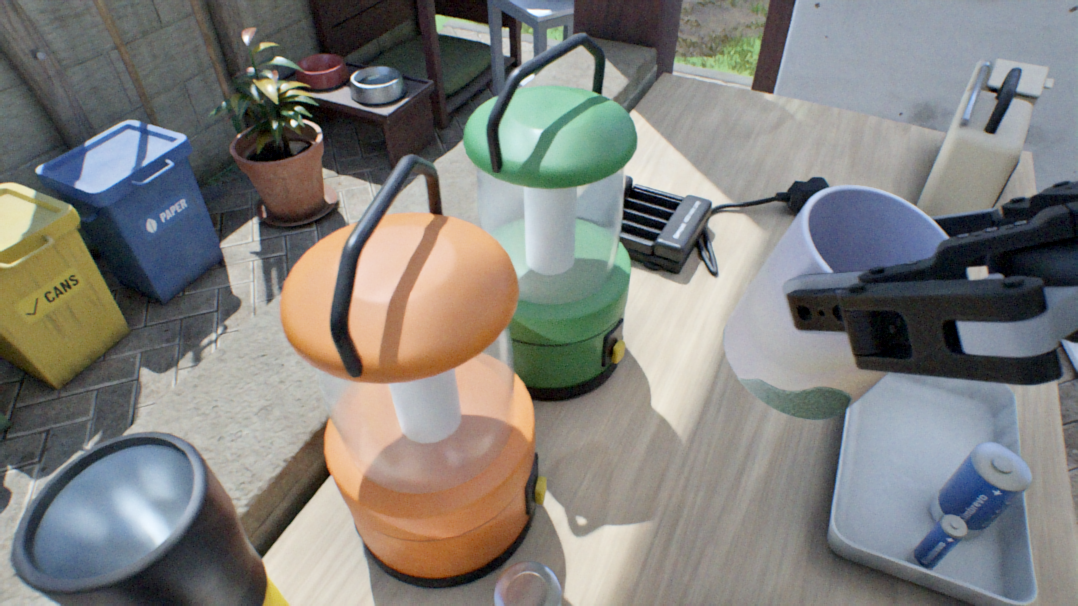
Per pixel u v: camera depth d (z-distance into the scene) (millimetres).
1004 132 544
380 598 371
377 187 2300
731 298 548
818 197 265
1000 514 392
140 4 1899
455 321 255
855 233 292
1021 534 367
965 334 163
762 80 2638
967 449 436
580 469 430
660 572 381
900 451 436
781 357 275
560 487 421
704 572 381
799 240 252
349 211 2197
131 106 1979
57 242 1508
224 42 2174
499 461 331
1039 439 444
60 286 1551
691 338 515
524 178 344
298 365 459
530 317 411
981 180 558
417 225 291
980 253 188
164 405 432
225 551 213
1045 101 1727
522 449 339
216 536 207
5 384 1668
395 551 347
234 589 225
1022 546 362
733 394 475
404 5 2966
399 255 274
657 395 474
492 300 266
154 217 1734
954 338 171
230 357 463
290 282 275
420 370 248
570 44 353
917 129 755
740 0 3648
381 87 2242
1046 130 1768
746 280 565
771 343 276
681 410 465
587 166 344
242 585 231
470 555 354
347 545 394
